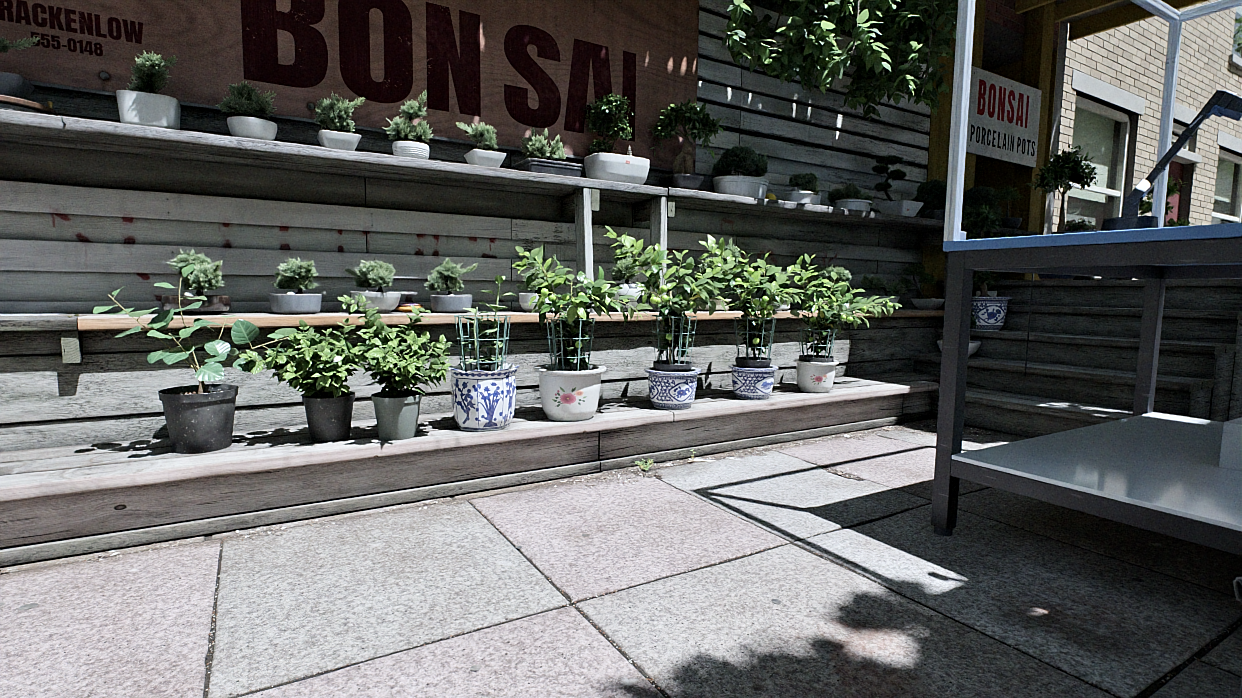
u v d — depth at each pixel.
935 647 1.177
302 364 1.795
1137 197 1.723
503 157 2.385
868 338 3.558
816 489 2.117
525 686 1.046
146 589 1.356
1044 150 4.864
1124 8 4.811
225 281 2.168
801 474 2.290
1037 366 3.137
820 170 3.643
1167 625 1.266
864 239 3.902
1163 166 1.707
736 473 2.291
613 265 2.761
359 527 1.726
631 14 2.856
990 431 3.057
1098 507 1.393
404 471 1.917
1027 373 3.161
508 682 1.056
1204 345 2.735
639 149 2.944
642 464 2.367
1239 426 1.561
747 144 3.311
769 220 3.468
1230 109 1.598
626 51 2.860
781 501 1.992
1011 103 4.539
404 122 2.216
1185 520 1.261
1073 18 5.049
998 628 1.247
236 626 1.215
